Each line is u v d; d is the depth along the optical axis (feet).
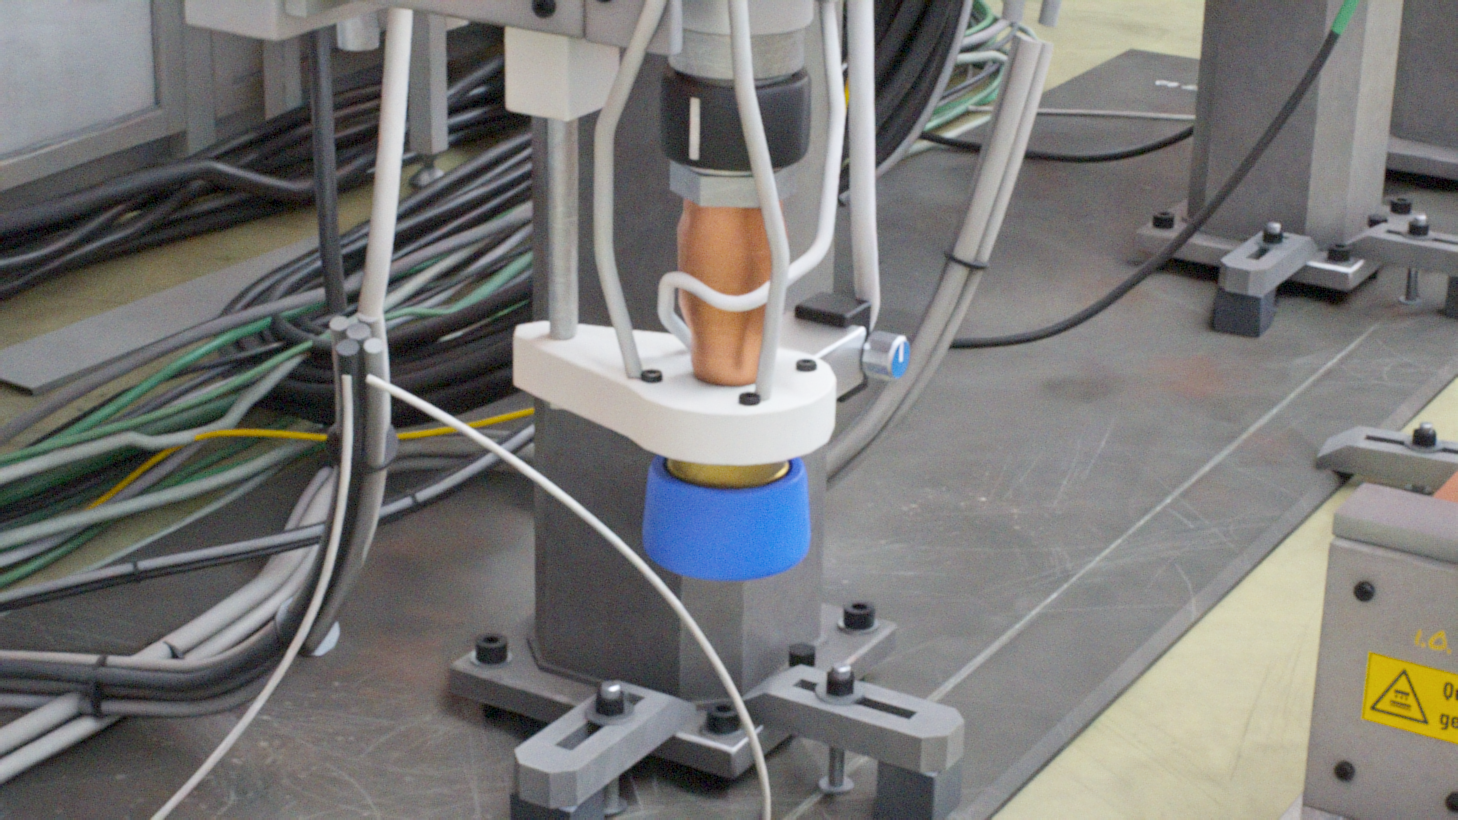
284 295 11.042
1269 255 11.832
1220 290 11.764
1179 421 10.867
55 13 12.995
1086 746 8.560
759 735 8.086
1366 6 11.895
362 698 8.619
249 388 10.255
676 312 7.773
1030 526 9.916
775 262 3.029
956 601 9.337
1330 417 10.936
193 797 8.039
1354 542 4.401
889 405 9.430
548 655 8.397
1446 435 10.963
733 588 8.099
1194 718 8.742
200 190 12.932
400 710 8.552
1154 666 9.068
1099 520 9.975
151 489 10.009
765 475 3.173
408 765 8.236
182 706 8.145
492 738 8.398
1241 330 11.776
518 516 9.913
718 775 8.115
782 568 3.193
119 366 9.924
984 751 8.380
